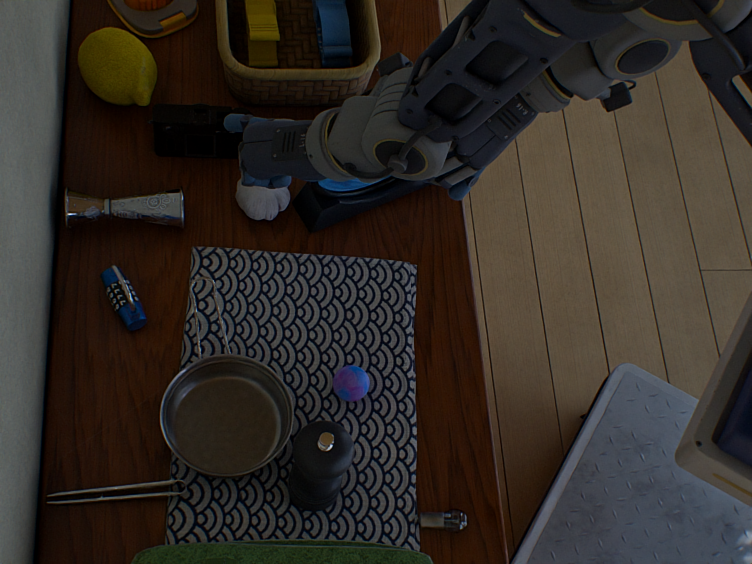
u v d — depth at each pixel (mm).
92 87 1225
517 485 1998
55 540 1035
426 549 1075
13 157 934
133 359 1125
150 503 1062
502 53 817
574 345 2140
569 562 1758
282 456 1096
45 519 1043
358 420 1123
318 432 979
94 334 1132
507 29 783
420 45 1354
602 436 1863
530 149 2336
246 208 1189
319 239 1215
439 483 1107
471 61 839
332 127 992
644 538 1791
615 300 2196
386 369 1151
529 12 761
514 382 2089
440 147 928
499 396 2072
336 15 1290
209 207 1216
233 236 1203
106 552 1036
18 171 959
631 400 1899
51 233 1157
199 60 1303
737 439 945
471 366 1169
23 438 977
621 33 924
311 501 1046
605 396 1898
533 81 976
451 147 1020
